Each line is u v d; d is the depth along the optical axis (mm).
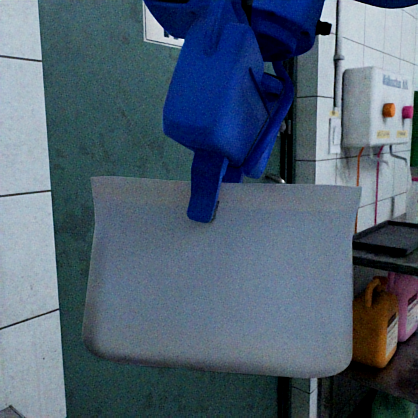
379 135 1442
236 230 308
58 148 808
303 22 295
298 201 308
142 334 290
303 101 1357
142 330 291
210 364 283
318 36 1298
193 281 298
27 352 682
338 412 1684
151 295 298
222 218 311
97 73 857
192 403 1173
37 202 672
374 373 1415
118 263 307
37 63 652
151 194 319
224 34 236
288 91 336
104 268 307
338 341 280
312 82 1329
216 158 287
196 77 233
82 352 889
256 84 294
